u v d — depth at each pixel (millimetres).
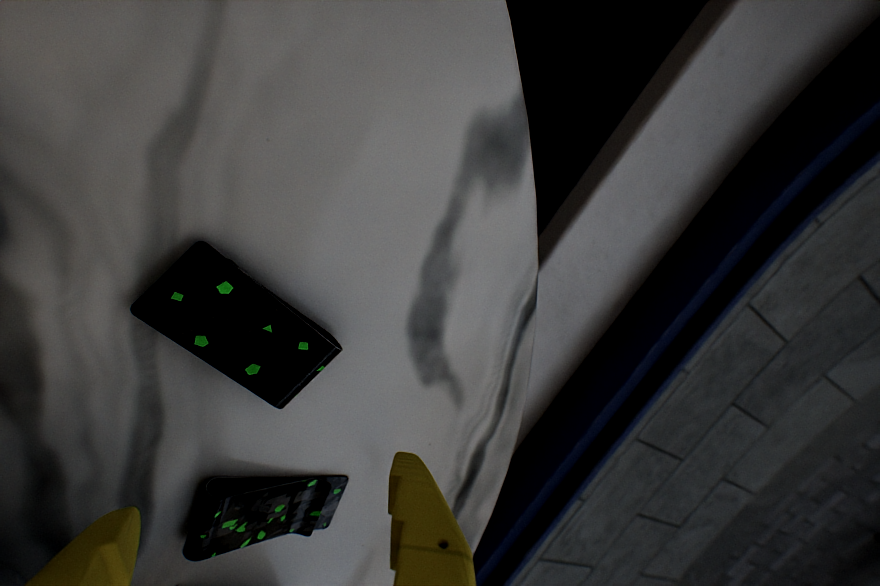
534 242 162
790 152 447
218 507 145
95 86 98
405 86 122
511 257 161
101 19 94
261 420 149
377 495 187
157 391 131
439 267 151
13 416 119
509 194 149
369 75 117
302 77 111
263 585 182
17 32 92
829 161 440
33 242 105
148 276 117
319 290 137
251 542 163
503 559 528
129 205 108
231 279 120
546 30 642
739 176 470
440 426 184
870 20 449
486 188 145
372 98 120
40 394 119
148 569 156
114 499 140
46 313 112
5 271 106
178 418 137
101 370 122
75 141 100
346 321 145
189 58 101
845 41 450
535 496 502
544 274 432
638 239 462
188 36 100
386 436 175
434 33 119
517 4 730
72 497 135
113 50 96
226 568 170
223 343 126
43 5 92
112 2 94
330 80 114
